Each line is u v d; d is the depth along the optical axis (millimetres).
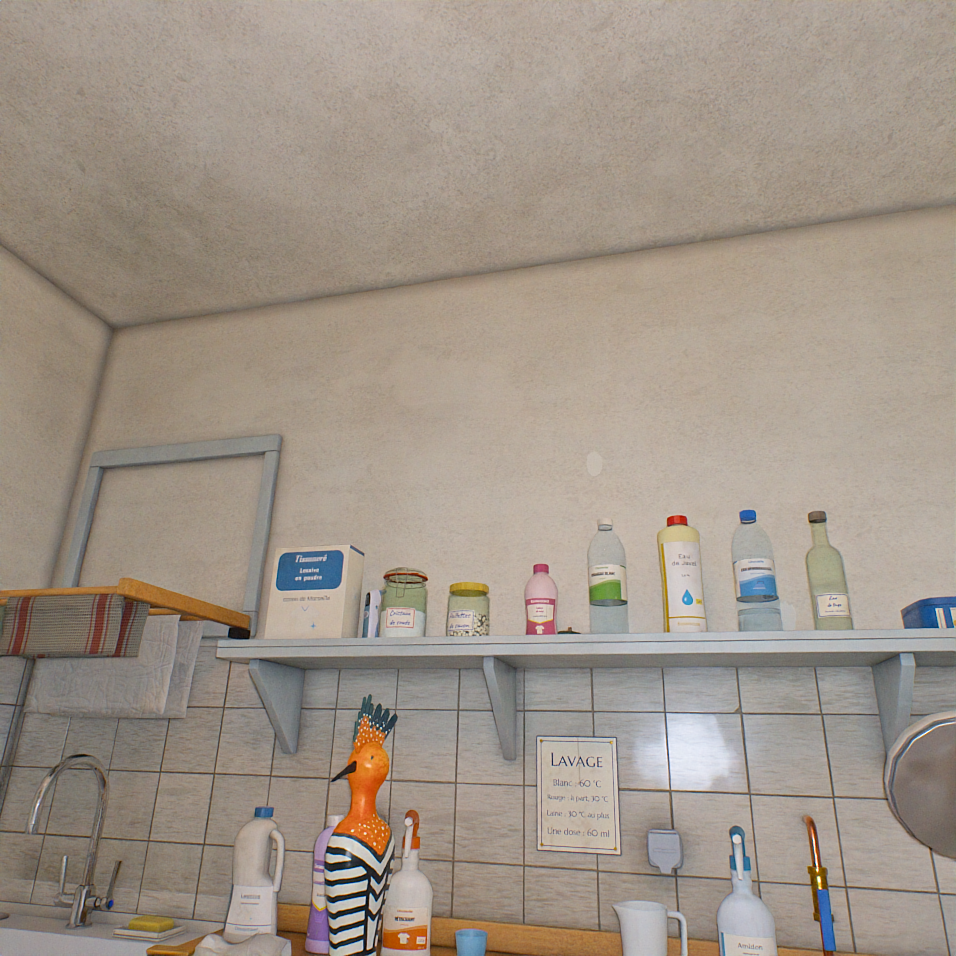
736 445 1640
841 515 1526
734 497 1599
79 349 2174
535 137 1554
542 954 1367
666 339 1783
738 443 1641
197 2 1288
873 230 1741
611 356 1806
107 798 1671
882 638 1214
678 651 1290
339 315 2088
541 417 1797
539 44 1349
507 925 1400
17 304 1973
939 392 1564
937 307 1632
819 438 1596
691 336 1768
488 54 1371
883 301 1671
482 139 1562
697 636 1291
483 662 1401
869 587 1462
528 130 1536
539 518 1702
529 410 1813
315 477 1909
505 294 1960
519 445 1785
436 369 1931
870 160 1591
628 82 1421
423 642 1421
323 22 1318
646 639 1312
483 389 1870
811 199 1707
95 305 2194
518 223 1808
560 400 1800
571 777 1478
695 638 1291
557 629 1598
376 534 1801
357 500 1850
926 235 1701
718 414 1678
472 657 1417
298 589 1618
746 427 1649
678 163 1612
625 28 1315
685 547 1439
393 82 1433
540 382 1833
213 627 1801
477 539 1725
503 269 1983
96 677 1685
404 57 1381
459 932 1316
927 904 1257
